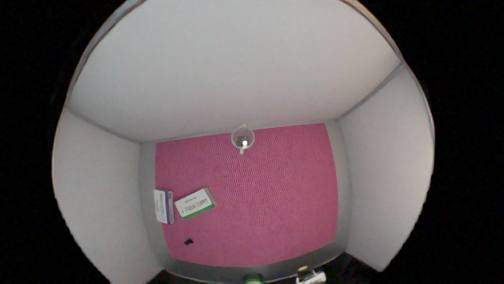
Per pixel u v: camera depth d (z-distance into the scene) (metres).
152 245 0.487
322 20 0.118
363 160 0.482
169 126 0.587
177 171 0.689
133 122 0.451
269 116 0.630
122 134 0.544
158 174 0.684
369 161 0.424
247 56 0.255
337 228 0.485
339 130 0.720
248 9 0.127
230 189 0.647
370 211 0.314
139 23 0.083
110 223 0.240
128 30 0.081
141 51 0.154
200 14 0.125
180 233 0.551
